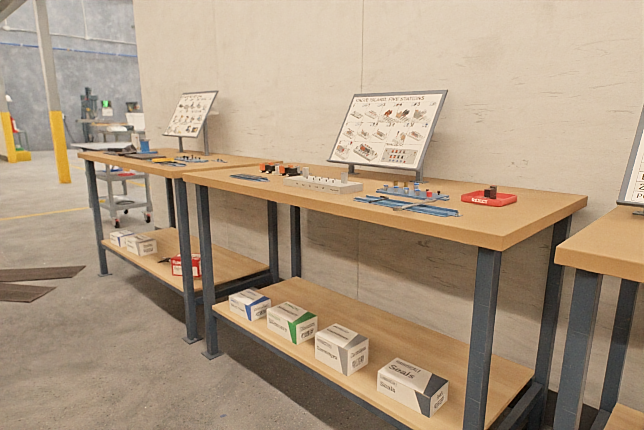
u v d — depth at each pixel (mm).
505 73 1466
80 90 14358
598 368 1412
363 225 2046
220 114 2768
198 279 2278
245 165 2171
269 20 2280
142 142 2744
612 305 1352
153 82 3373
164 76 3226
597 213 1339
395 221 1060
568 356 858
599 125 1297
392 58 1777
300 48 2150
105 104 14309
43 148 13872
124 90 15353
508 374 1442
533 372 1462
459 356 1550
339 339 1474
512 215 1053
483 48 1505
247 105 2545
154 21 3194
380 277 2024
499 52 1469
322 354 1503
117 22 14826
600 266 755
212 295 1956
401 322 1806
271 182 1573
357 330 1738
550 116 1389
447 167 1681
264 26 2317
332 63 2015
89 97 13747
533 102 1418
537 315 1526
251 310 1800
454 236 951
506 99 1478
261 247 2687
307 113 2192
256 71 2431
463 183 1556
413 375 1319
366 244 2053
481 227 938
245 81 2519
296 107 2243
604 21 1245
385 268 1993
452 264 1737
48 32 6721
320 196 1299
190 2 2800
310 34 2085
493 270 942
